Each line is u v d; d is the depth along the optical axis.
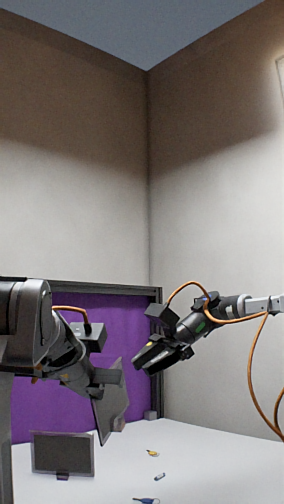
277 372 1.355
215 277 1.626
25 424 1.226
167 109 1.952
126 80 2.006
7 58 1.545
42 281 0.304
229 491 0.839
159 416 1.573
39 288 0.294
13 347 0.267
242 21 1.608
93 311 1.485
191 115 1.816
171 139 1.909
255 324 1.453
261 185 1.490
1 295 0.290
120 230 1.854
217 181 1.663
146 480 0.930
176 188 1.851
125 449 1.185
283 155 1.421
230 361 1.521
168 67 1.977
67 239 1.657
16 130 1.548
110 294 1.518
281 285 1.386
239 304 0.811
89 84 1.834
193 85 1.822
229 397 1.502
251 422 1.408
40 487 0.864
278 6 1.457
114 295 1.555
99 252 1.759
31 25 1.641
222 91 1.678
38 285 0.298
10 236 1.485
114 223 1.835
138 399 1.571
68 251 1.653
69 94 1.748
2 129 1.506
